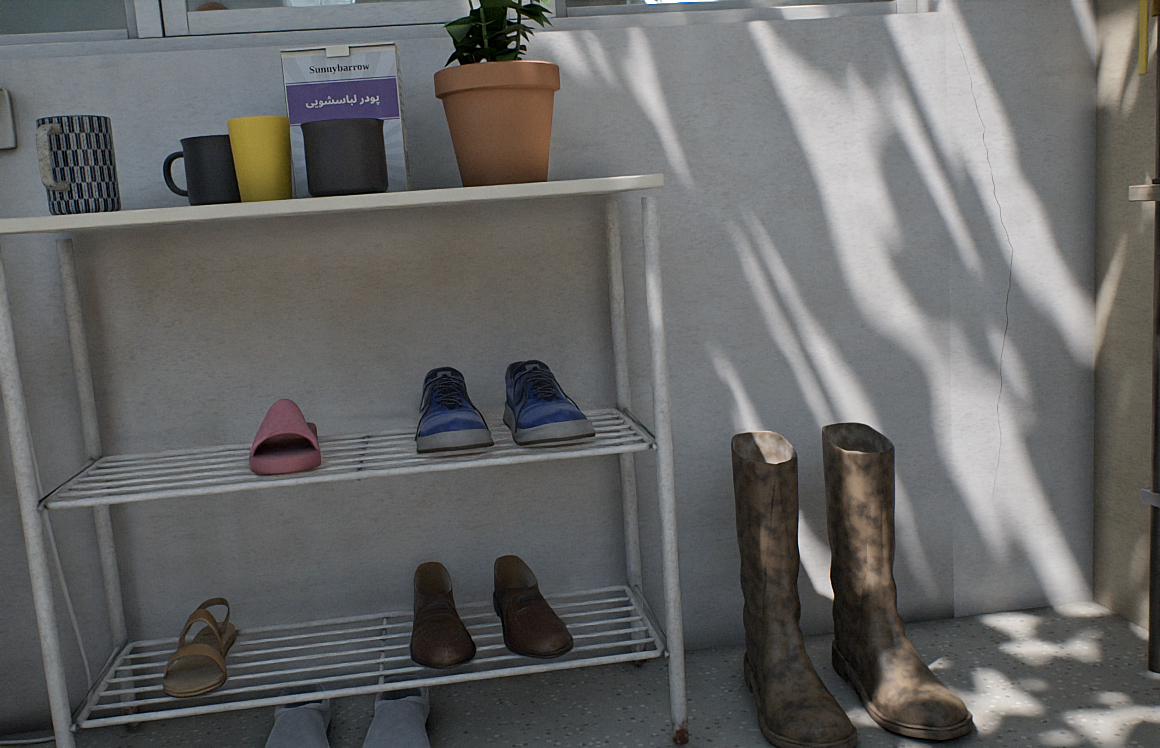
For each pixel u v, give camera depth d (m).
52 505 1.260
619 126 1.582
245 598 1.608
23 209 1.489
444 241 1.572
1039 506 1.762
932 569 1.752
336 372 1.578
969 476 1.737
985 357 1.711
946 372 1.706
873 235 1.658
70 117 1.241
